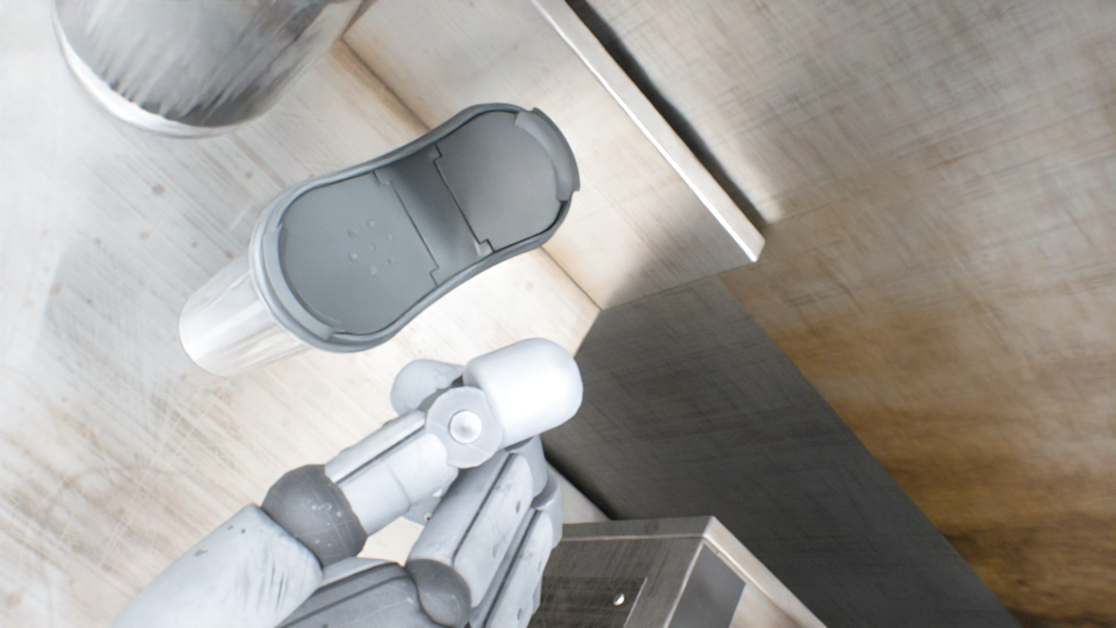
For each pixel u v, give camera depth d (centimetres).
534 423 16.7
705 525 42.9
